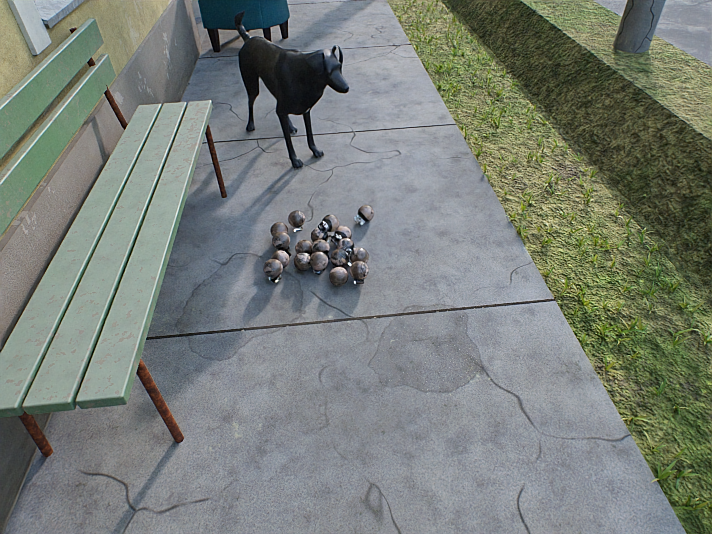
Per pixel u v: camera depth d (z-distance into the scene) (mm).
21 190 1391
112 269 1382
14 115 1390
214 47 4030
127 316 1245
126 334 1199
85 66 2032
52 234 1633
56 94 1625
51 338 1210
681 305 1786
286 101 2350
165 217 1563
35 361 1146
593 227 2124
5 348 1178
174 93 3198
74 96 1746
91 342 1185
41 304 1286
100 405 1079
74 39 1783
